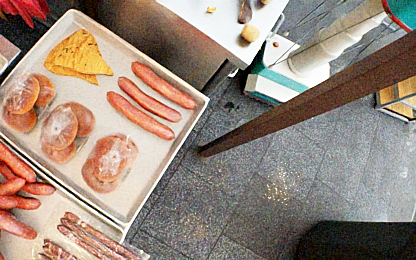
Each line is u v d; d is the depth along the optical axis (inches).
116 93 28.80
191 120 31.07
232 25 27.18
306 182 64.24
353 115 73.96
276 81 60.85
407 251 31.97
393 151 76.81
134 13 29.44
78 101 28.47
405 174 76.81
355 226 49.84
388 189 72.83
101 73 29.27
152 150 29.78
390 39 90.15
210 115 60.60
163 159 29.79
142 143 29.63
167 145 30.40
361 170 70.66
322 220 63.39
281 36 71.97
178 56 32.84
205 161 57.82
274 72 57.47
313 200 63.78
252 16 28.26
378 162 73.53
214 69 31.12
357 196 68.36
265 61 56.67
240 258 55.44
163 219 52.79
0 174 24.20
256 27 25.76
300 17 76.19
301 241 59.60
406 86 71.18
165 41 31.38
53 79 28.07
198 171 57.07
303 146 66.16
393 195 73.10
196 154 57.58
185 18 25.74
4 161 22.67
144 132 29.95
